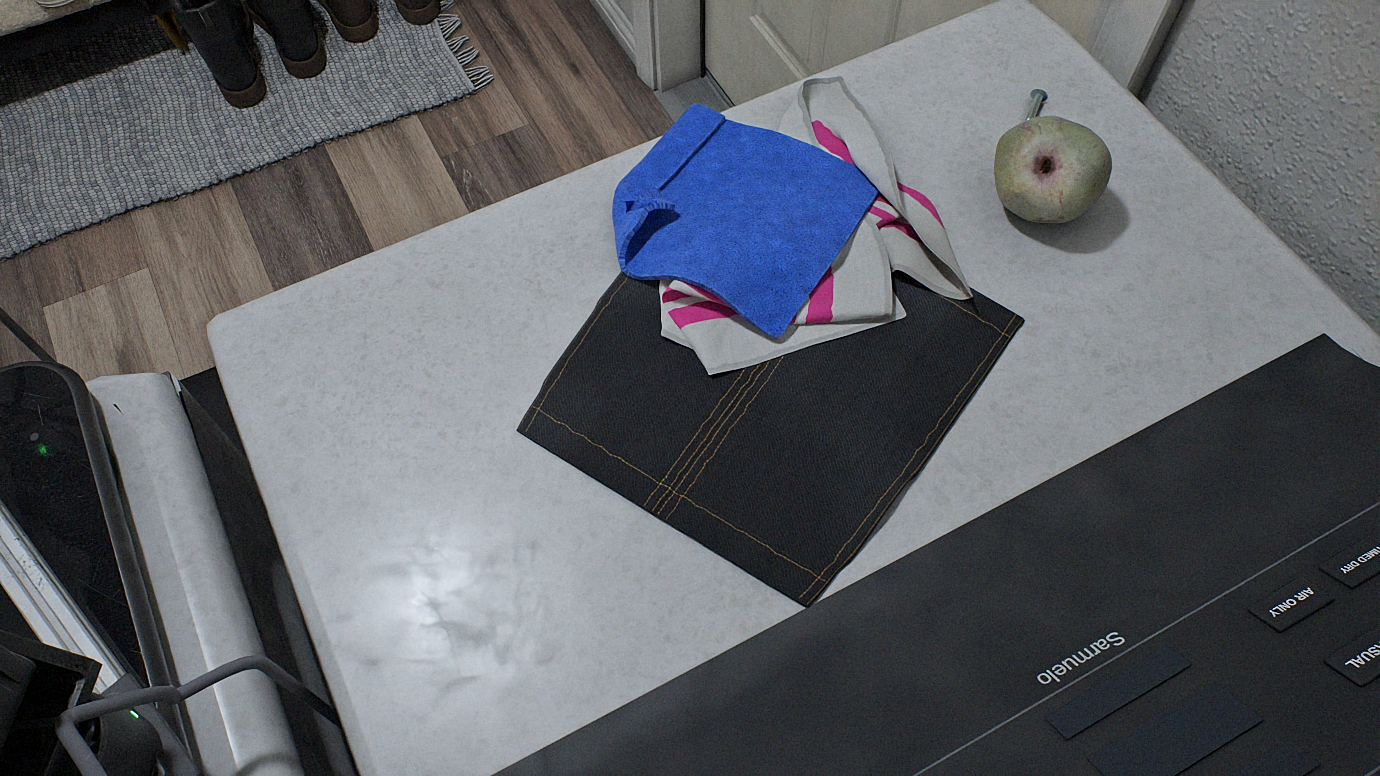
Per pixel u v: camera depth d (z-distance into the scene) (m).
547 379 0.677
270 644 0.650
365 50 2.142
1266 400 0.657
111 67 2.128
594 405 0.667
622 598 0.607
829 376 0.671
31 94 2.094
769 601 0.604
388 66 2.118
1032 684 0.528
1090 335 0.690
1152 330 0.692
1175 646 0.524
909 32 1.372
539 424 0.660
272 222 1.931
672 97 2.067
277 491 0.644
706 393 0.670
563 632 0.597
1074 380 0.674
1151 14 0.837
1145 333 0.691
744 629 0.596
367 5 2.108
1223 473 0.617
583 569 0.616
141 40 2.166
